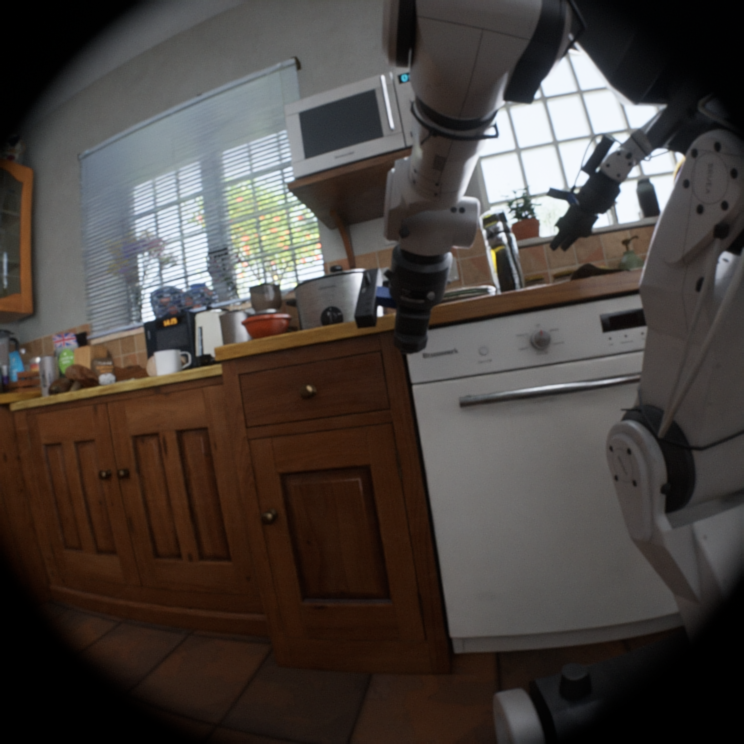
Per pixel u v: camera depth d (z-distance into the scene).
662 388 0.432
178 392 1.100
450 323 0.821
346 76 1.446
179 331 1.393
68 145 1.808
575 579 0.737
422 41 0.232
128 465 1.149
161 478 1.125
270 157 1.487
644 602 0.702
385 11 0.224
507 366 0.764
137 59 1.704
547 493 0.751
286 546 0.883
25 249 1.740
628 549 0.713
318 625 0.868
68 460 1.216
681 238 0.324
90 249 1.701
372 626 0.838
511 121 1.544
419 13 0.221
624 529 0.716
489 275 1.328
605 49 0.337
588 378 0.733
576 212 0.875
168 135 1.614
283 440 0.882
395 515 0.824
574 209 0.879
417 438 0.842
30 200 1.772
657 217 1.179
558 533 0.746
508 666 0.790
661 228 0.347
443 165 0.332
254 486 0.900
